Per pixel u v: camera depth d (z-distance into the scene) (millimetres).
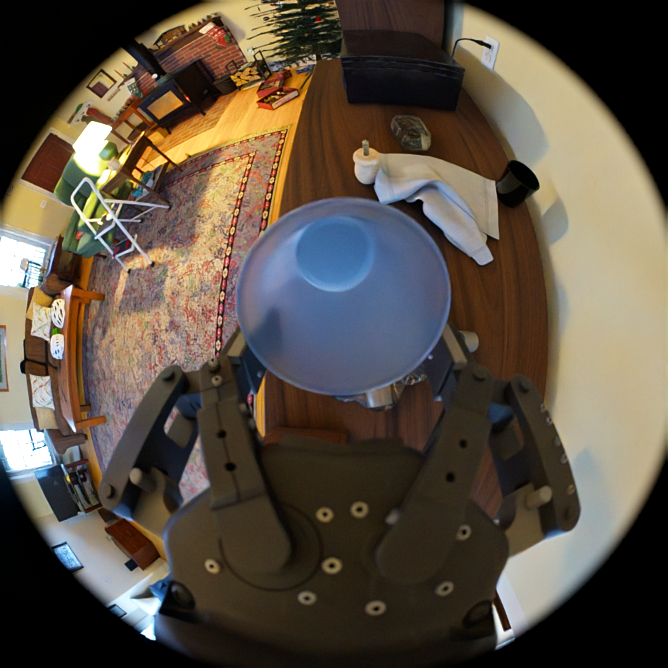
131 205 1190
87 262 1652
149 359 1266
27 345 824
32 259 846
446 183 225
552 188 188
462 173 262
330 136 303
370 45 171
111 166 675
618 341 106
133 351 1307
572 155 107
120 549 906
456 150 266
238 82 1245
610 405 107
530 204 264
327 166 299
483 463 238
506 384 65
